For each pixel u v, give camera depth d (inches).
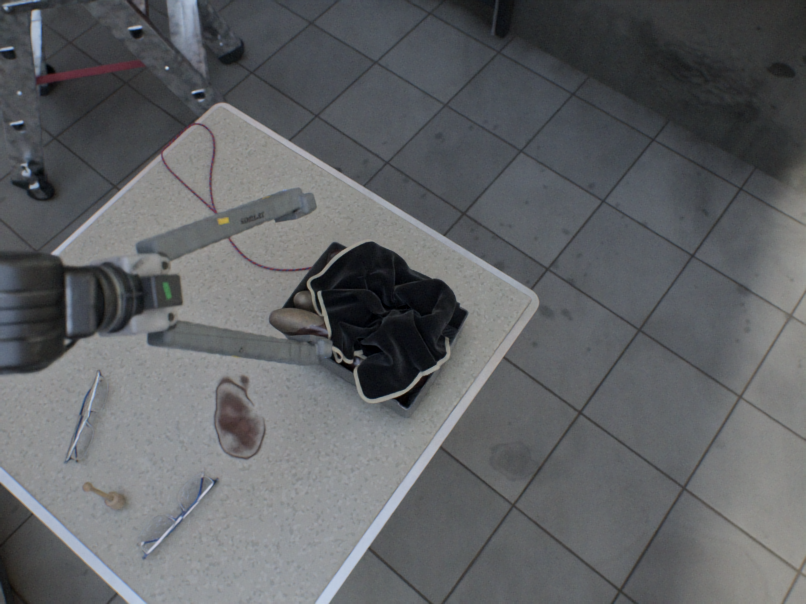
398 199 82.41
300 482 39.12
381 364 37.89
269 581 36.79
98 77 92.06
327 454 39.81
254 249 46.12
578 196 82.18
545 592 62.69
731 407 70.21
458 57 92.64
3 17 62.87
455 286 44.61
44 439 40.48
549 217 80.91
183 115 88.84
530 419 69.99
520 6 90.05
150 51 69.57
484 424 69.83
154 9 97.75
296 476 39.27
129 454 40.00
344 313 39.33
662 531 64.90
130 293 25.30
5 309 21.30
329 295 39.78
